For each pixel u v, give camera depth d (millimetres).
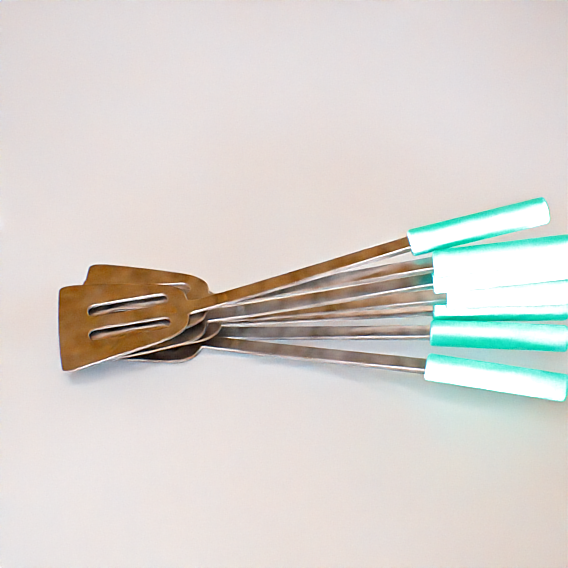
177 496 772
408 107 1052
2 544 738
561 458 820
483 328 835
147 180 960
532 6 1171
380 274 814
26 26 1075
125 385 825
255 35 1099
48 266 890
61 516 754
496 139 1035
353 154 1004
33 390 815
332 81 1065
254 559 747
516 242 797
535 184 1001
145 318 825
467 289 820
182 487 776
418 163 1005
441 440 820
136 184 956
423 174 996
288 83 1058
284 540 758
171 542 749
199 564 741
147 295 839
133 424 805
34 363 830
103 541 745
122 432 800
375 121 1035
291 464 796
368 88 1064
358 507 779
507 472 808
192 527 758
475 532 775
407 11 1146
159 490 773
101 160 970
